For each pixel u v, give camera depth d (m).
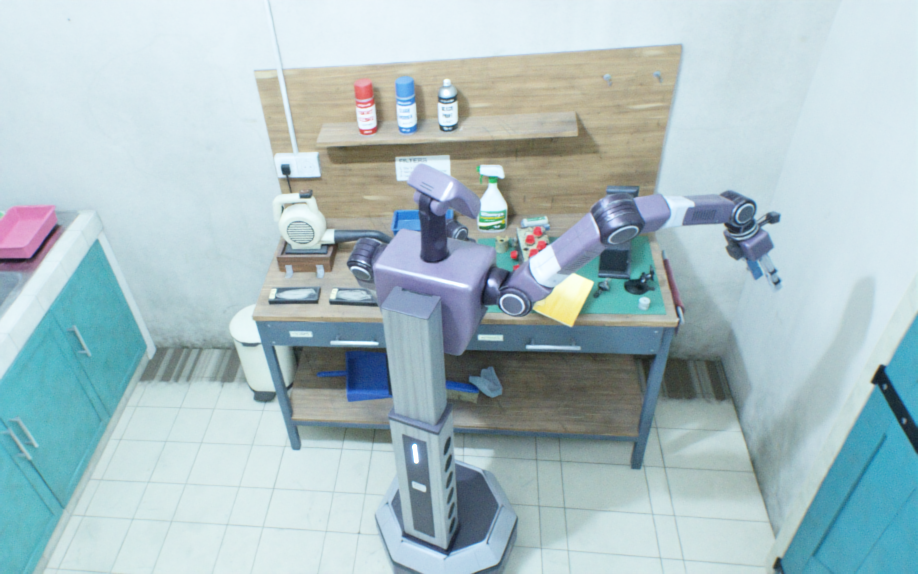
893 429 1.787
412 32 2.480
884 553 1.857
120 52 2.698
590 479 2.921
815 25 2.289
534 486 2.927
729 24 2.318
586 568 2.654
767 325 2.734
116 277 3.381
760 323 2.805
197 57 2.663
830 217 2.244
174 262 3.382
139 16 2.592
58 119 2.940
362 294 2.621
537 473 2.972
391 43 2.516
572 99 2.537
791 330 2.517
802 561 2.283
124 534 3.005
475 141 2.700
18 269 2.941
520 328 2.480
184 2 2.532
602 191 2.765
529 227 2.654
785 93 2.439
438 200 1.723
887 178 1.944
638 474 2.912
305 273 2.785
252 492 3.074
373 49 2.540
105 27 2.640
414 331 1.829
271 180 2.980
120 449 3.343
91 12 2.610
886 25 1.997
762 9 2.276
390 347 1.919
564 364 3.088
